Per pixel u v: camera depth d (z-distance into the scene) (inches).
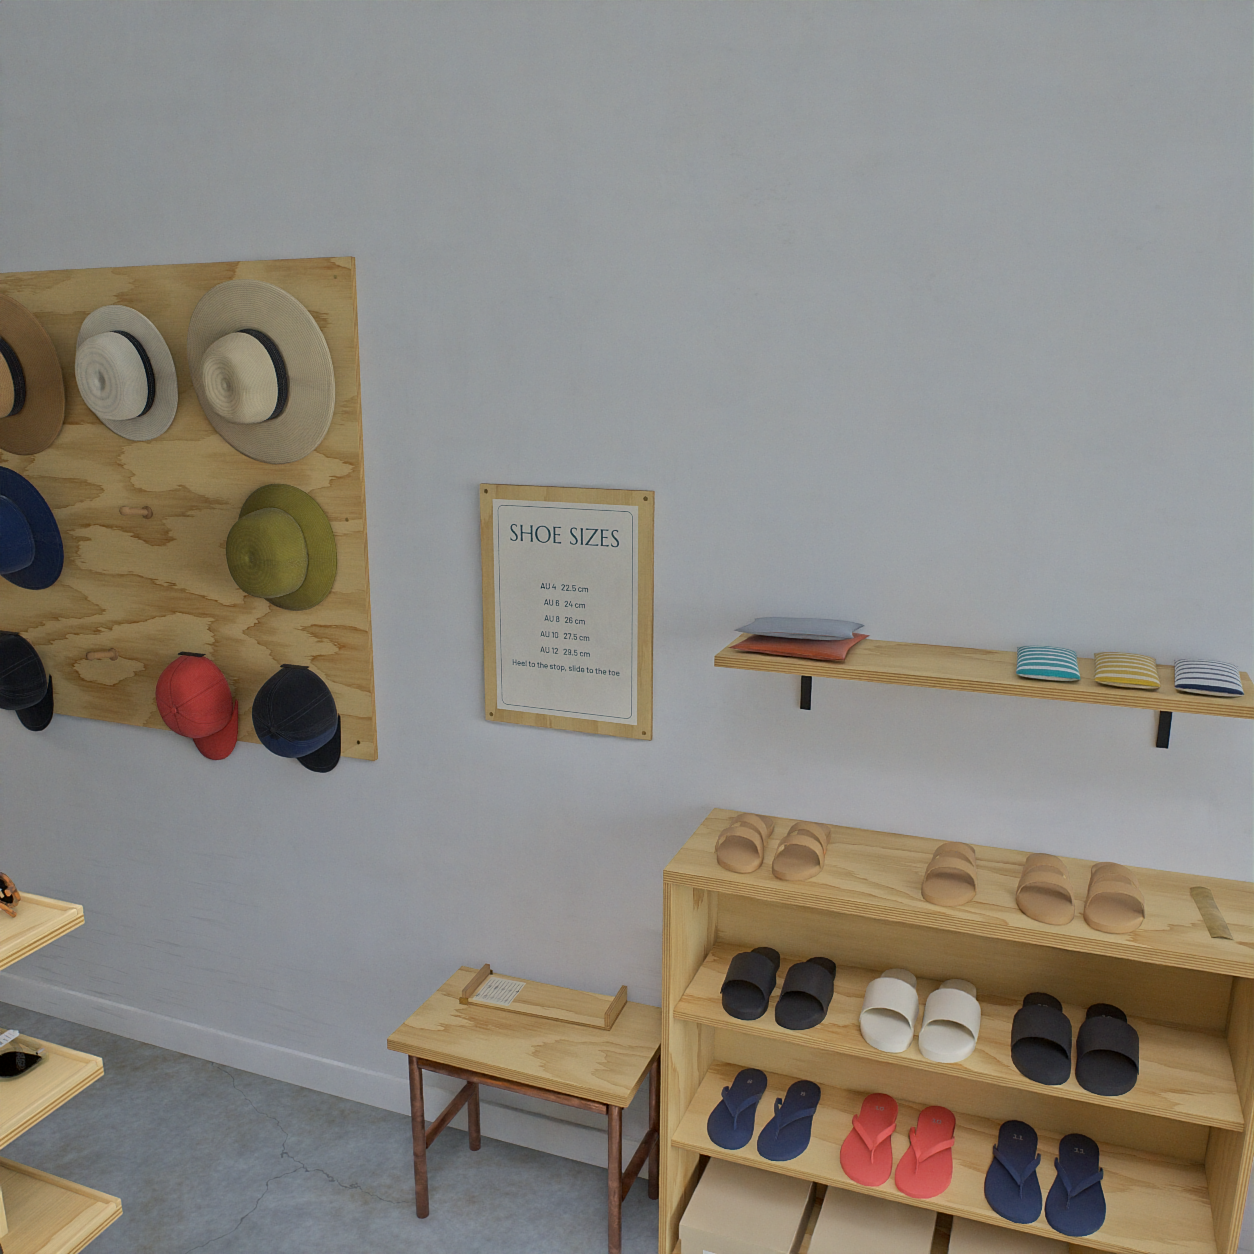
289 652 103.53
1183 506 75.46
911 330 79.30
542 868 99.53
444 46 86.99
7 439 109.86
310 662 102.92
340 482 97.76
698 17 79.89
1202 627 76.60
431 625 98.34
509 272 89.01
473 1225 96.17
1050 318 75.96
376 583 99.45
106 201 101.27
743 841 84.12
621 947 98.36
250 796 109.76
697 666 90.35
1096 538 77.84
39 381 105.41
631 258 85.31
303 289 95.09
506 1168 103.20
